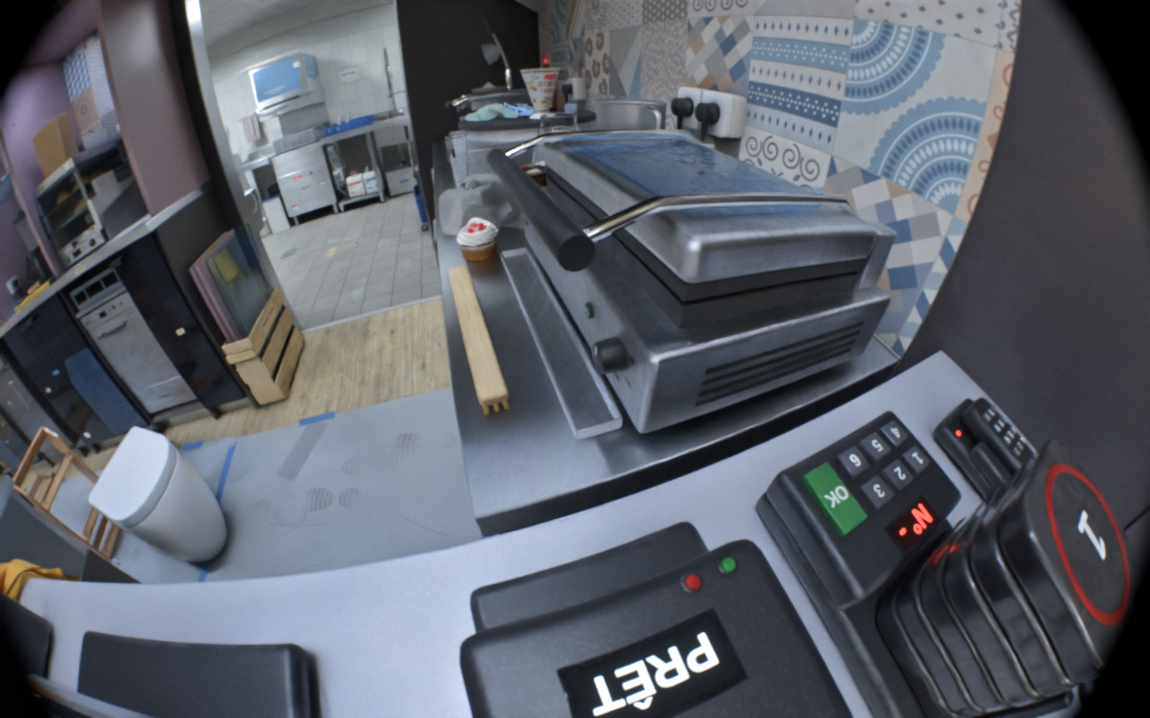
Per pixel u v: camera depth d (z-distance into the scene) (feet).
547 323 1.463
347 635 0.534
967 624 0.257
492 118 3.058
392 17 9.605
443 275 1.806
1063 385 0.551
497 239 1.903
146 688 0.286
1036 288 0.618
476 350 1.230
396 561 0.654
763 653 0.304
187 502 2.655
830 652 0.470
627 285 1.051
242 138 10.186
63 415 3.202
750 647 0.312
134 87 1.950
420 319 6.681
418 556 0.665
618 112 1.867
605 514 0.732
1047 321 0.595
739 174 1.182
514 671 0.313
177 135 3.043
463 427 1.114
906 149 0.963
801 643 0.304
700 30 1.766
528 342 1.397
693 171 1.170
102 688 0.228
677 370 0.867
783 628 0.320
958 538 0.365
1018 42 0.343
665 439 1.060
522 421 1.127
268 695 0.372
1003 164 0.613
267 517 3.730
